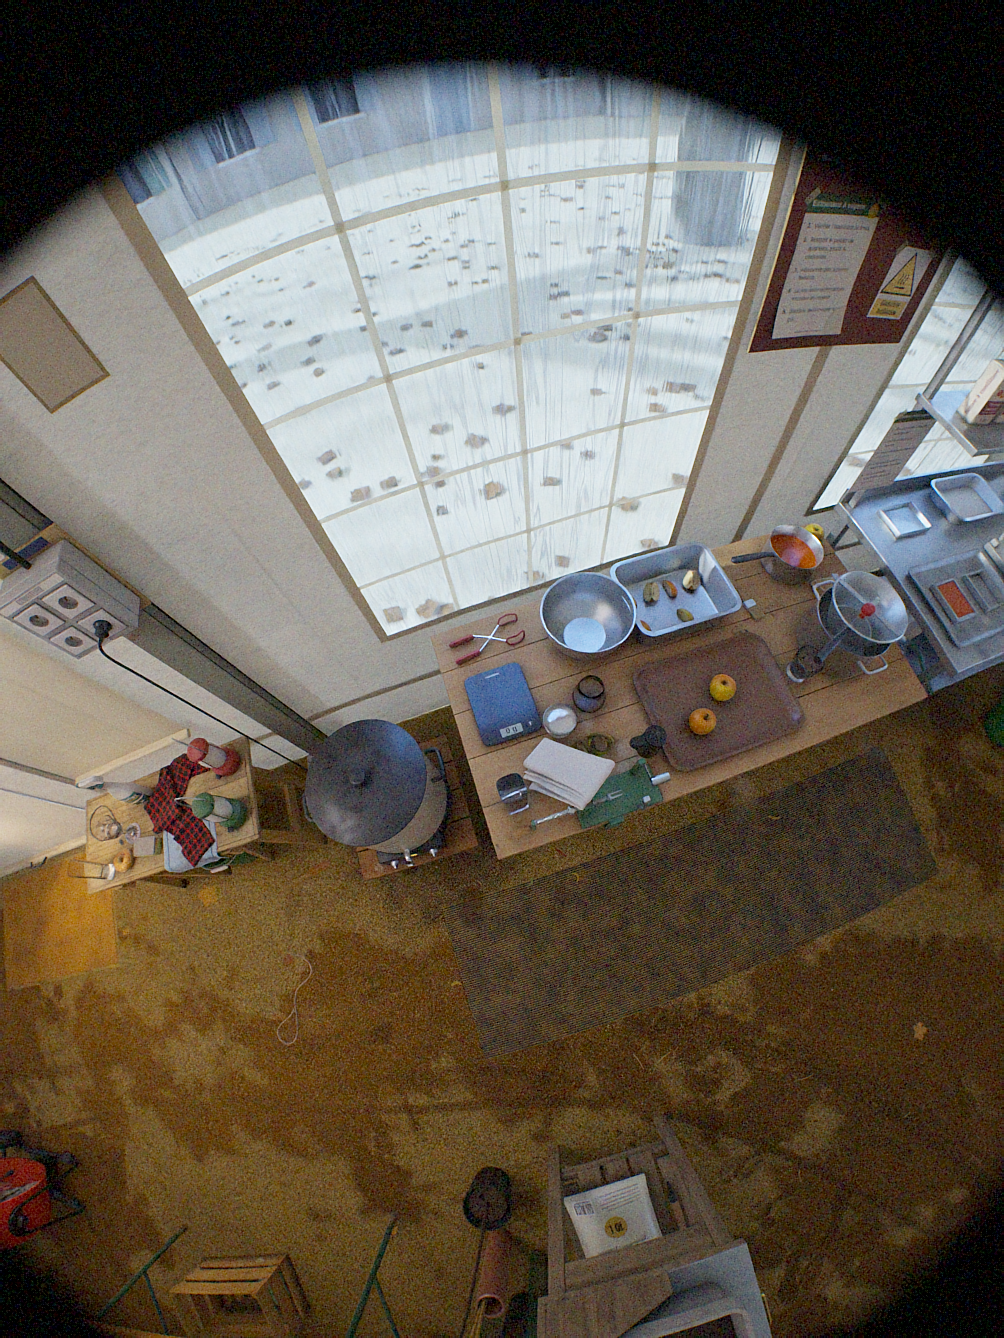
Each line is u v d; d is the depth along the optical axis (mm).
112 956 1942
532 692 1233
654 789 1098
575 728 1186
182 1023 1802
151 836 1451
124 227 365
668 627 1237
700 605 1245
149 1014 1831
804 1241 1202
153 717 1396
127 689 1245
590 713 1193
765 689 1142
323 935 1852
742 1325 584
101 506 729
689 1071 1503
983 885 1494
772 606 1215
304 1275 1394
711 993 1580
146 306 471
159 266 429
